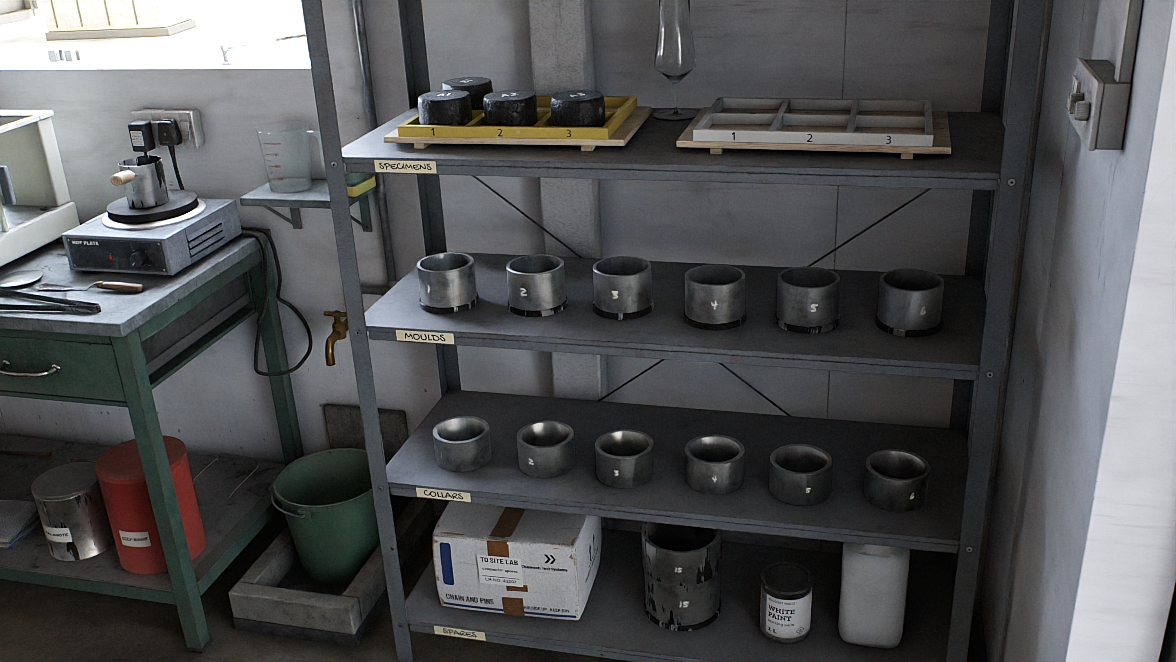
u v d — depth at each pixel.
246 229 2.676
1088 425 1.463
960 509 2.088
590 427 2.453
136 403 2.268
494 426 2.478
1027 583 1.876
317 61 1.926
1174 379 1.319
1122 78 1.328
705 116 1.975
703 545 2.422
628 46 2.307
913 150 1.801
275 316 2.762
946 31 2.138
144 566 2.525
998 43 2.040
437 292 2.151
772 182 1.814
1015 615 1.985
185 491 2.532
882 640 2.247
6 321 2.241
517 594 2.386
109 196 2.795
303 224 2.683
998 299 1.794
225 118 2.618
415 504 2.872
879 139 1.808
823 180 1.791
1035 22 1.612
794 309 1.996
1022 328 2.127
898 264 2.351
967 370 1.862
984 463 1.918
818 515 2.092
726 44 2.254
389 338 2.129
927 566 2.512
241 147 2.639
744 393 2.569
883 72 2.199
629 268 2.172
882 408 2.496
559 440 2.347
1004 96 2.043
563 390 2.596
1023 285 2.149
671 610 2.331
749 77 2.270
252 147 2.632
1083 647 1.500
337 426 2.883
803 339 1.979
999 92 2.075
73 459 2.951
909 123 1.911
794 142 1.848
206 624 2.541
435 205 2.472
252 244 2.622
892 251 2.343
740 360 1.960
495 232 2.561
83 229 2.436
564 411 2.529
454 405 2.582
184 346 2.464
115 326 2.173
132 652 2.537
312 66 1.932
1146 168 1.233
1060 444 1.655
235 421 2.992
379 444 2.235
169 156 2.701
